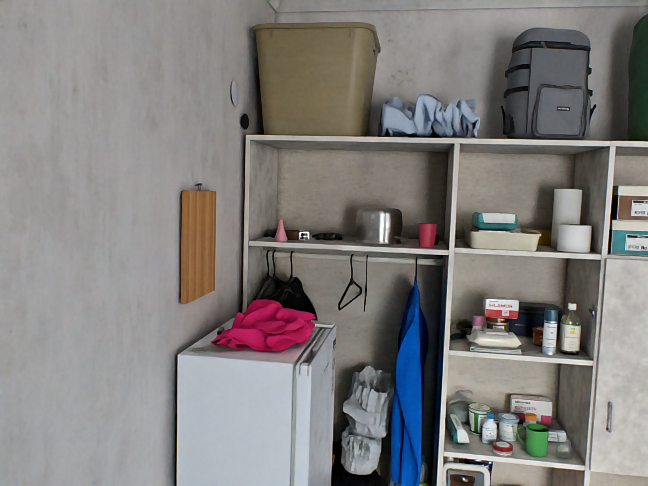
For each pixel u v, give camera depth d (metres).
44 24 1.021
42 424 1.068
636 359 1.985
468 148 2.247
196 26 1.695
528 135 2.112
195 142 1.728
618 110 2.377
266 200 2.431
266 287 2.322
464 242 2.320
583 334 2.163
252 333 1.679
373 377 2.467
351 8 2.505
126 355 1.371
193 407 1.587
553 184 2.421
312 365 1.538
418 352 2.126
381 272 2.570
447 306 2.094
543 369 2.492
